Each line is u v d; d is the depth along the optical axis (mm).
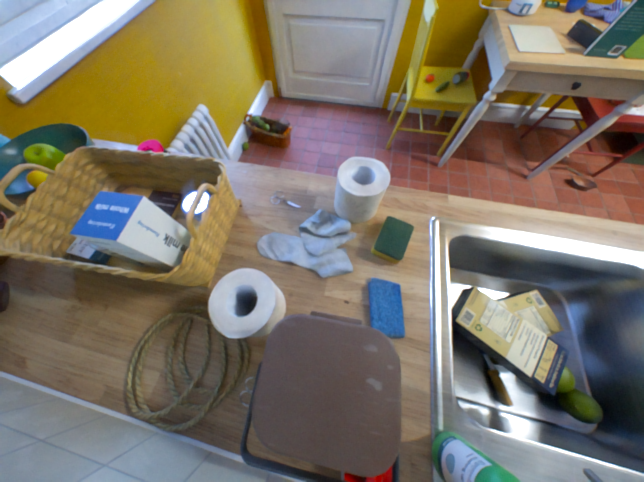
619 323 465
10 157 561
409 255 469
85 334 423
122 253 335
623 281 467
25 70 655
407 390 364
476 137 1864
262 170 593
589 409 429
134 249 294
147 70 976
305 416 227
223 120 1582
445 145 1685
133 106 947
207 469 296
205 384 379
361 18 1555
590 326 511
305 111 2107
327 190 554
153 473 267
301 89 2102
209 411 362
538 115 1820
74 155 468
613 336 470
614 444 418
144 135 1021
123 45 865
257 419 227
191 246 355
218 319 321
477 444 329
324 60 1841
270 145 1920
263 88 2063
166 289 456
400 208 522
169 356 393
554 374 419
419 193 539
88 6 852
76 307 447
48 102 691
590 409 429
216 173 475
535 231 482
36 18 723
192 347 405
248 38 1690
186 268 363
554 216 497
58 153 572
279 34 1743
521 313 513
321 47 1762
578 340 527
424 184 1665
